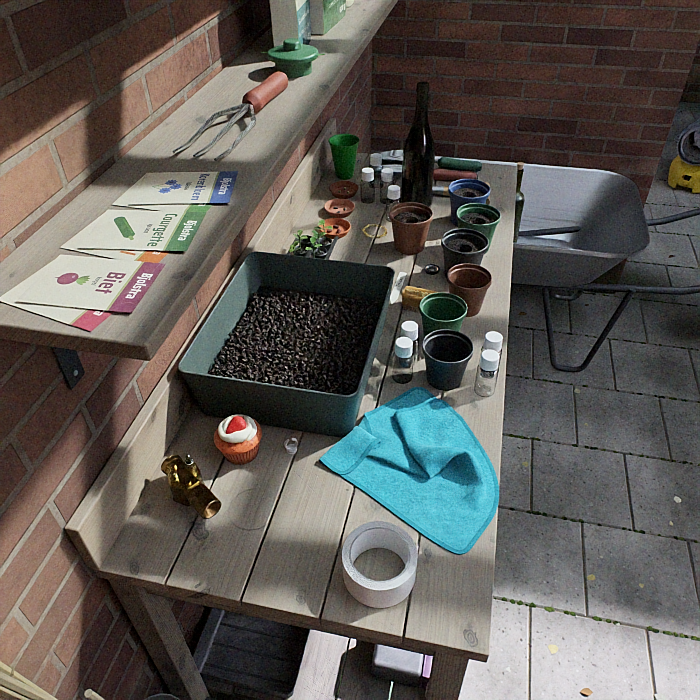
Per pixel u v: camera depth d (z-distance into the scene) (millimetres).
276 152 817
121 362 889
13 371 676
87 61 726
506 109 2318
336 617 807
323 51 1142
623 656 1582
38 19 641
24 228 663
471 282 1289
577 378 2337
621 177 2325
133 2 799
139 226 671
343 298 1225
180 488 911
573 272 2075
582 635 1622
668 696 1510
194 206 708
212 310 1103
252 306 1215
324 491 954
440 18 2167
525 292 2744
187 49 952
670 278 2808
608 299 2698
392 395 1105
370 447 993
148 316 560
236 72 1061
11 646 736
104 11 744
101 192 741
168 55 900
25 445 711
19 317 562
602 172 2358
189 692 1171
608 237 2238
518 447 2092
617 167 2367
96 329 548
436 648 788
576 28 2095
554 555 1794
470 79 2277
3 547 699
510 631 1633
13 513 707
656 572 1750
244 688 1257
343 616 808
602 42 2105
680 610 1668
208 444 1028
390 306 1299
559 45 2140
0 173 619
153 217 686
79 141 732
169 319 566
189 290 598
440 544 881
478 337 1220
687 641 1607
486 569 854
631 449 2079
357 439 1003
